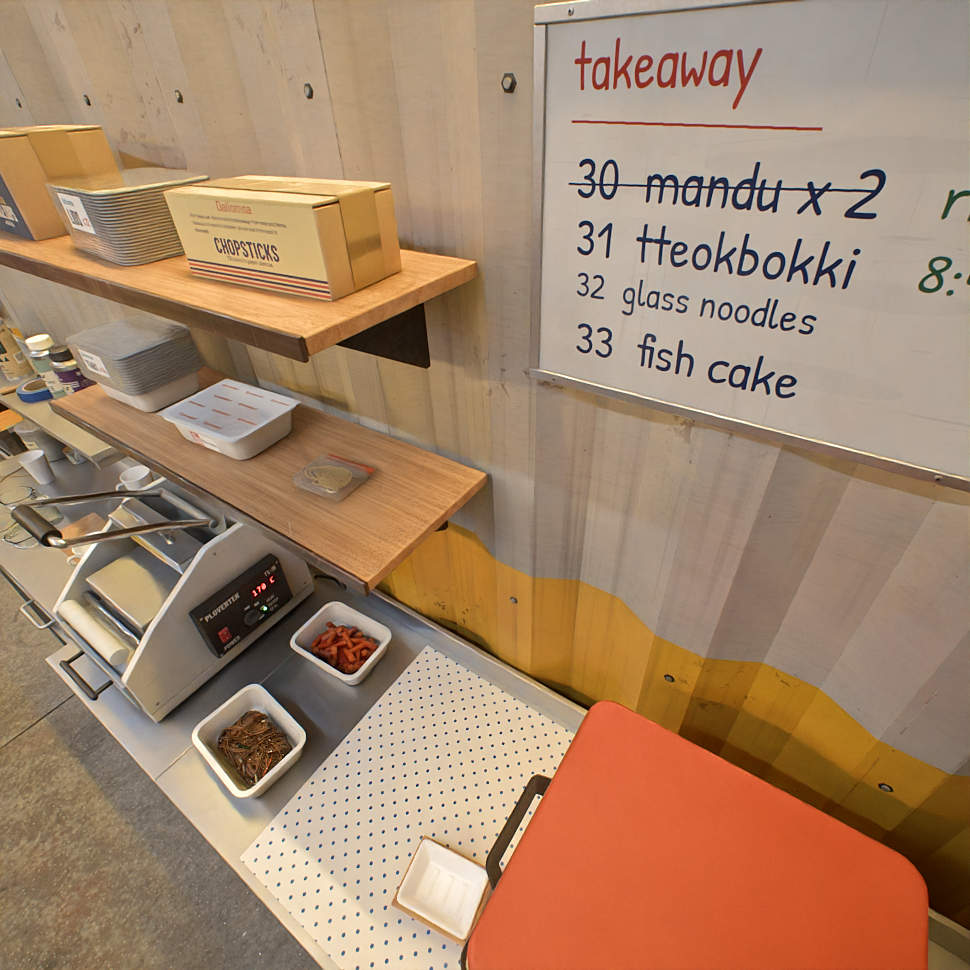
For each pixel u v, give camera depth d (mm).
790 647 686
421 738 994
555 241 524
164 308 540
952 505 488
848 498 545
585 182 478
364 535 684
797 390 467
